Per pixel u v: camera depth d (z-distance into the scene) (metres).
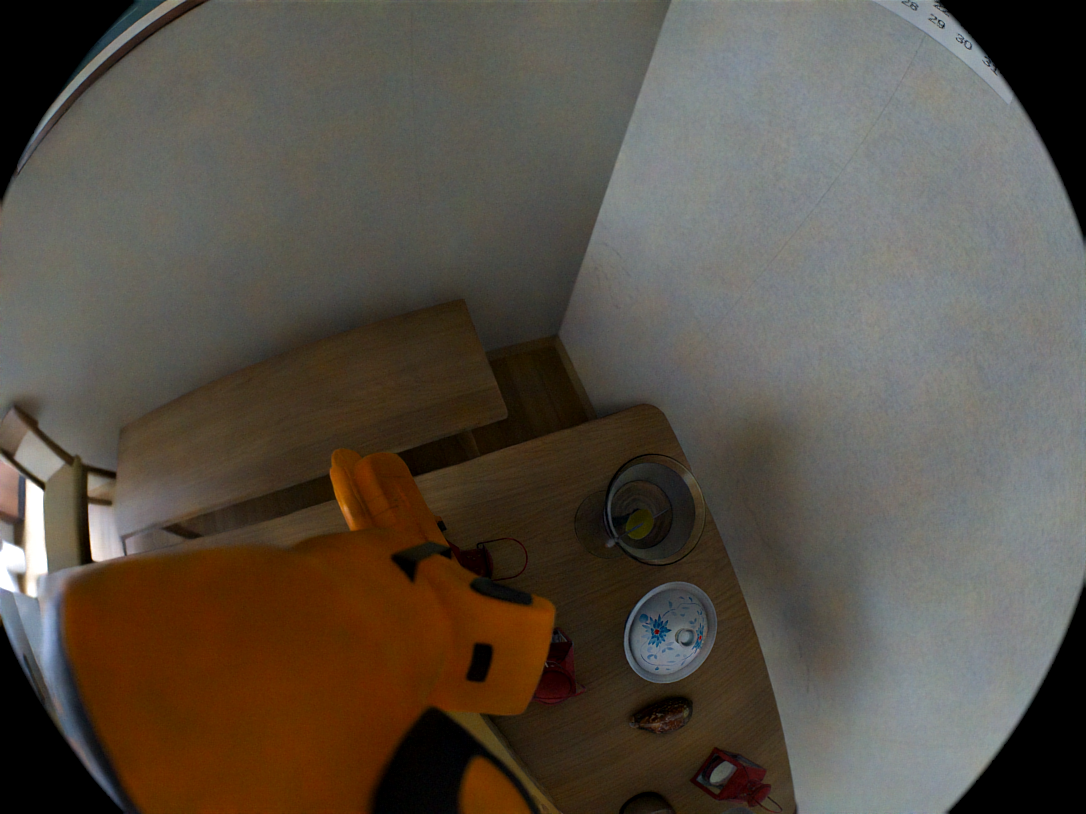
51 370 0.246
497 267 0.838
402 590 0.112
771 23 0.181
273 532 0.301
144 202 0.247
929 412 0.230
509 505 0.357
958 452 0.192
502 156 0.551
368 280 0.705
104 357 0.388
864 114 0.168
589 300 0.968
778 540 0.519
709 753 0.253
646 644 0.250
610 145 0.590
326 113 0.340
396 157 0.473
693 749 0.257
